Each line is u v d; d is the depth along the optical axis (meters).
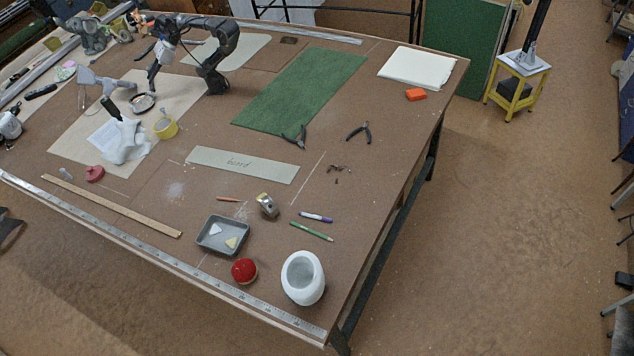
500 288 1.912
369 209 1.031
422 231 2.045
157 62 1.106
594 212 2.156
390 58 1.361
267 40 1.455
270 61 1.368
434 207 2.117
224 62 1.380
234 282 0.930
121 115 1.246
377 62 1.362
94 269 1.914
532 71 2.068
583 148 2.412
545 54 2.980
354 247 0.979
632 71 2.463
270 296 0.916
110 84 1.202
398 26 3.083
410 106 1.233
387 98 1.251
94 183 1.087
